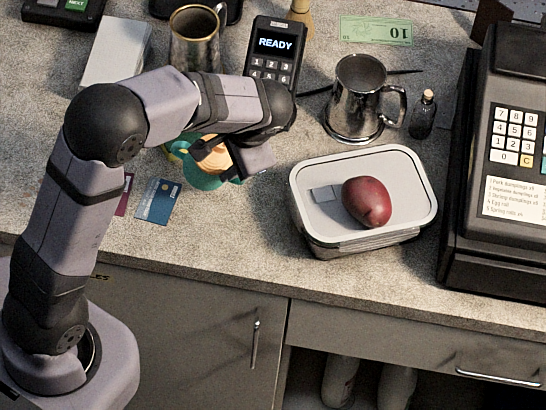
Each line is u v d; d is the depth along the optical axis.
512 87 1.894
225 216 1.962
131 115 1.317
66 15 2.156
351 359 2.267
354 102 1.995
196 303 1.995
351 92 1.981
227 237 1.940
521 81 1.893
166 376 2.222
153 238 1.930
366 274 1.915
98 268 1.963
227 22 2.203
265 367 2.127
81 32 2.173
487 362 1.983
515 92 1.894
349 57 2.015
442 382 2.431
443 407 2.399
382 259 1.933
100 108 1.305
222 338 2.072
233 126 1.505
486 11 2.146
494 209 1.821
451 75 2.165
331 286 1.899
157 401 2.312
